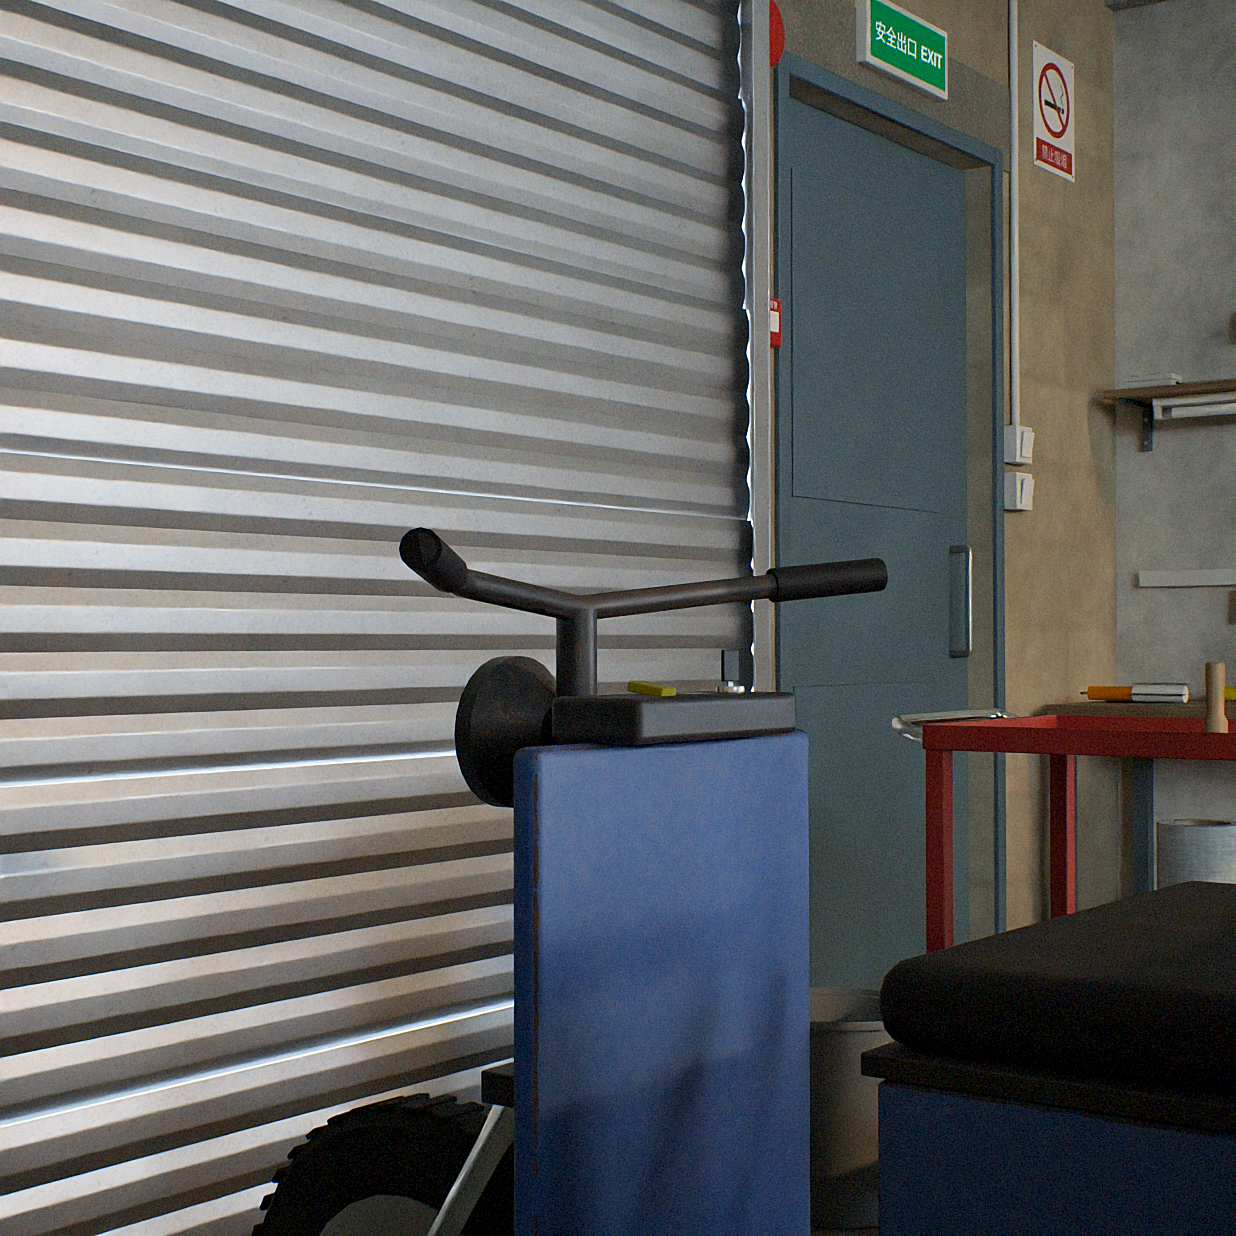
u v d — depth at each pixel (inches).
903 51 158.47
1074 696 187.66
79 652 90.73
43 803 88.29
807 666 152.07
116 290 92.83
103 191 92.26
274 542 100.59
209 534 97.15
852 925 157.01
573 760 63.74
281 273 101.46
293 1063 100.39
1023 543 178.73
